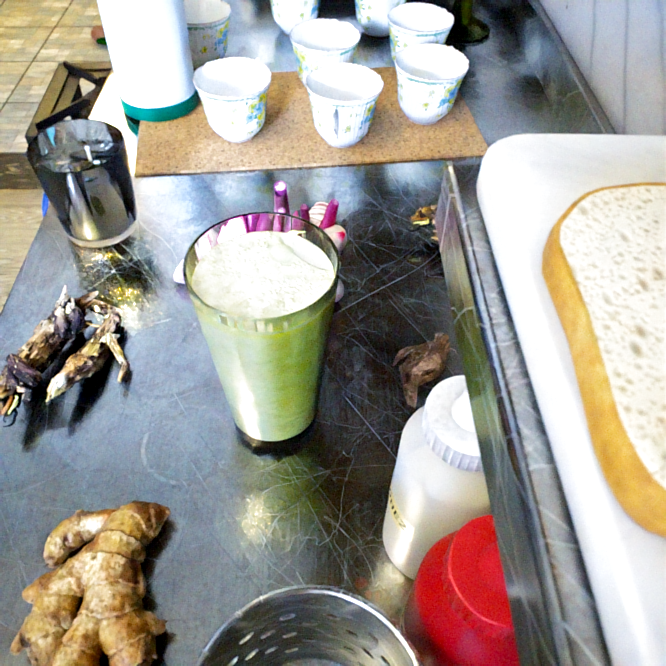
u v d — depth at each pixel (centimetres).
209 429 45.7
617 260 15.2
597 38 67.1
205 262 36.2
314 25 75.9
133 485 42.7
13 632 36.3
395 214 62.8
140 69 67.3
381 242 59.9
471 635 28.2
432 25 80.4
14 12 288.5
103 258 57.4
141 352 50.3
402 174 67.3
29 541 39.9
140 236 59.5
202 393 47.8
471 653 27.7
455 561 24.6
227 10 79.1
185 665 35.5
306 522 41.3
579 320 14.2
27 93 239.9
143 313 53.1
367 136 71.4
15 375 44.3
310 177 66.5
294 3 83.4
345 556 39.9
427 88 67.9
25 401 46.8
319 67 67.9
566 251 15.4
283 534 40.7
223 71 69.1
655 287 14.6
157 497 42.2
